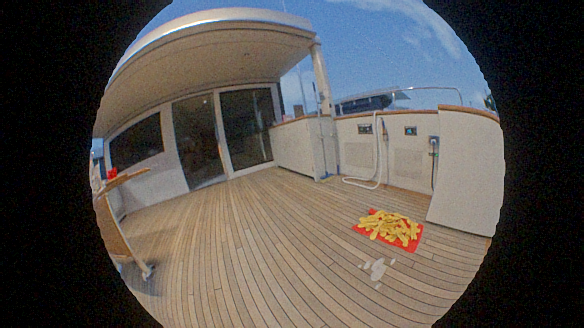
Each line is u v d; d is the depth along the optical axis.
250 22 0.829
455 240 0.302
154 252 0.530
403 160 1.051
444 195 0.453
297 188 1.653
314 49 1.515
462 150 0.311
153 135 2.780
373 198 1.106
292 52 1.675
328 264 0.587
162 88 1.190
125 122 0.915
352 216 0.946
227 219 1.147
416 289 0.238
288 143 2.081
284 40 1.312
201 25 0.540
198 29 0.575
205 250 0.724
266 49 1.457
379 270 0.451
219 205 1.458
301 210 1.170
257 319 0.292
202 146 6.684
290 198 1.427
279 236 0.876
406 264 0.405
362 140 1.435
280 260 0.663
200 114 3.274
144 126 1.735
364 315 0.249
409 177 1.028
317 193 1.436
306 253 0.694
